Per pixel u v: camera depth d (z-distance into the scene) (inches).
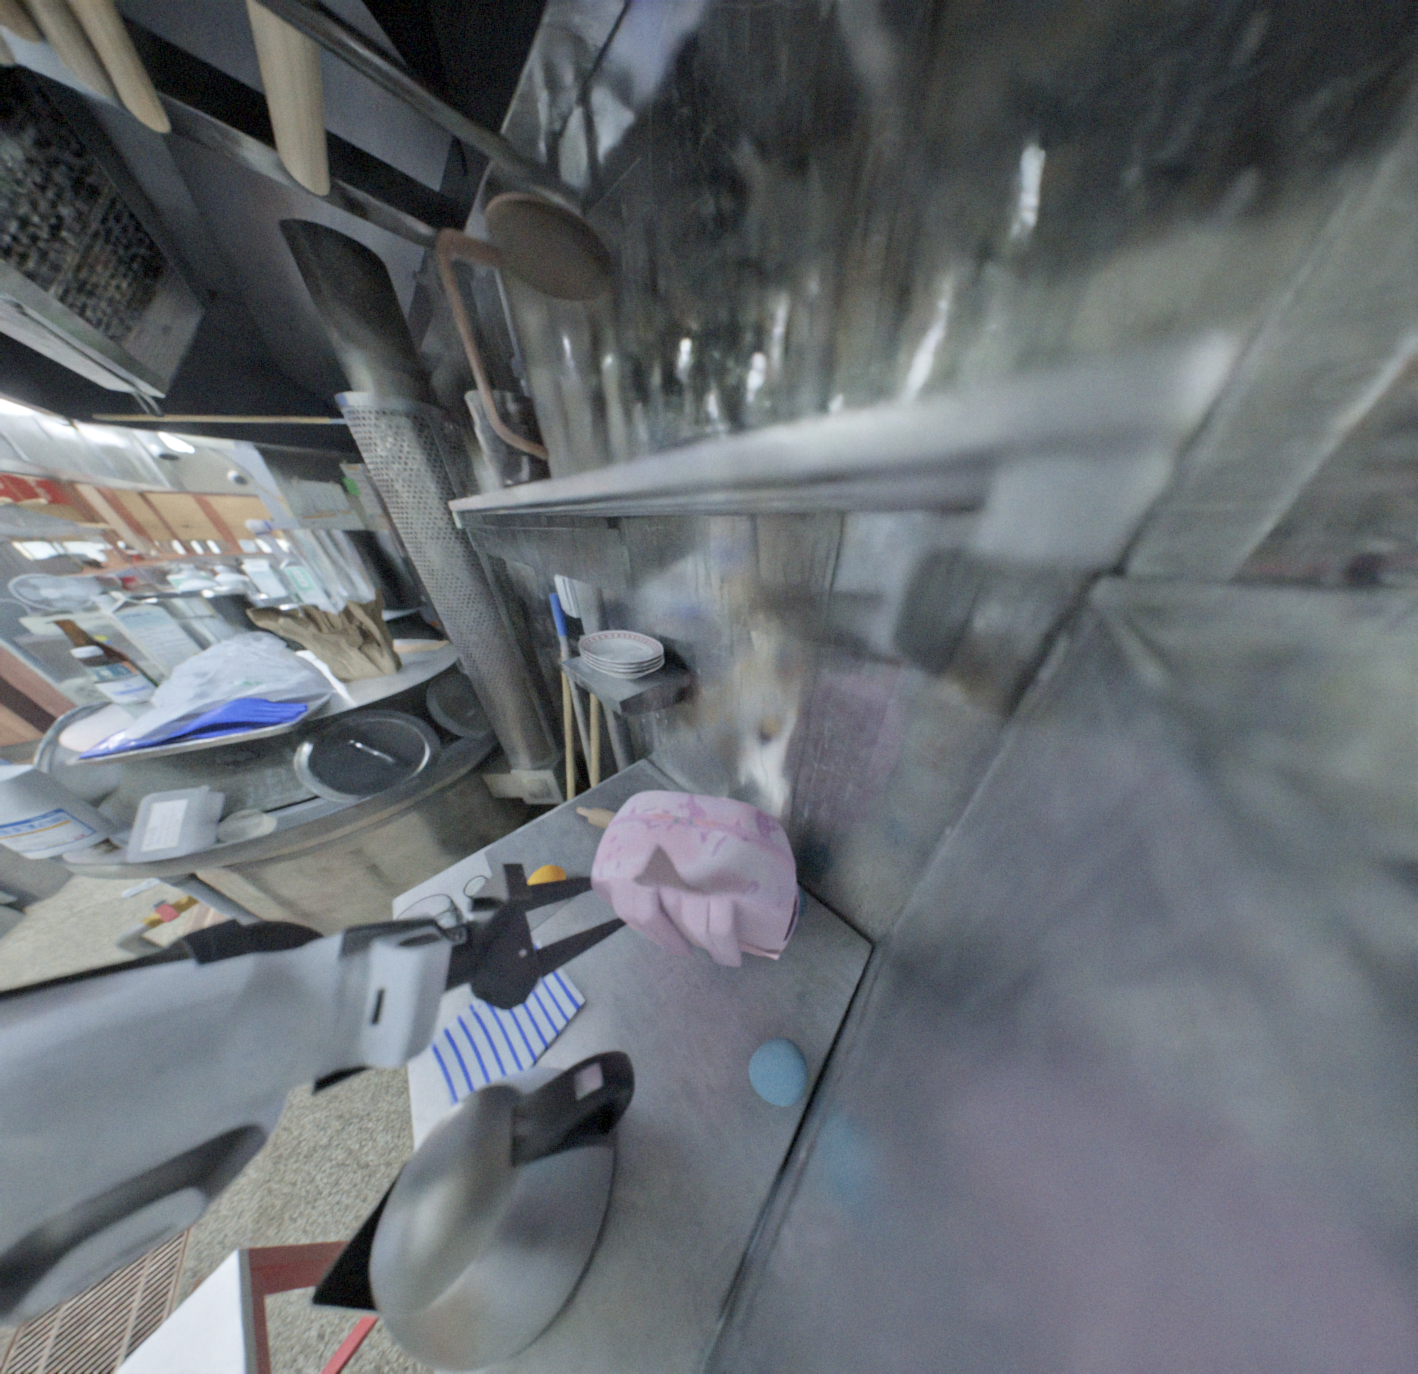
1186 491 6.69
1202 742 2.57
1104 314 7.43
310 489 87.23
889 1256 3.17
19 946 46.27
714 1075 16.48
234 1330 13.35
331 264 23.51
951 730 13.20
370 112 21.47
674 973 20.22
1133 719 3.36
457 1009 18.61
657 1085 16.16
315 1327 24.62
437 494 30.58
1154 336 7.12
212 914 50.41
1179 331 6.90
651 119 12.52
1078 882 2.98
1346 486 6.33
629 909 12.07
